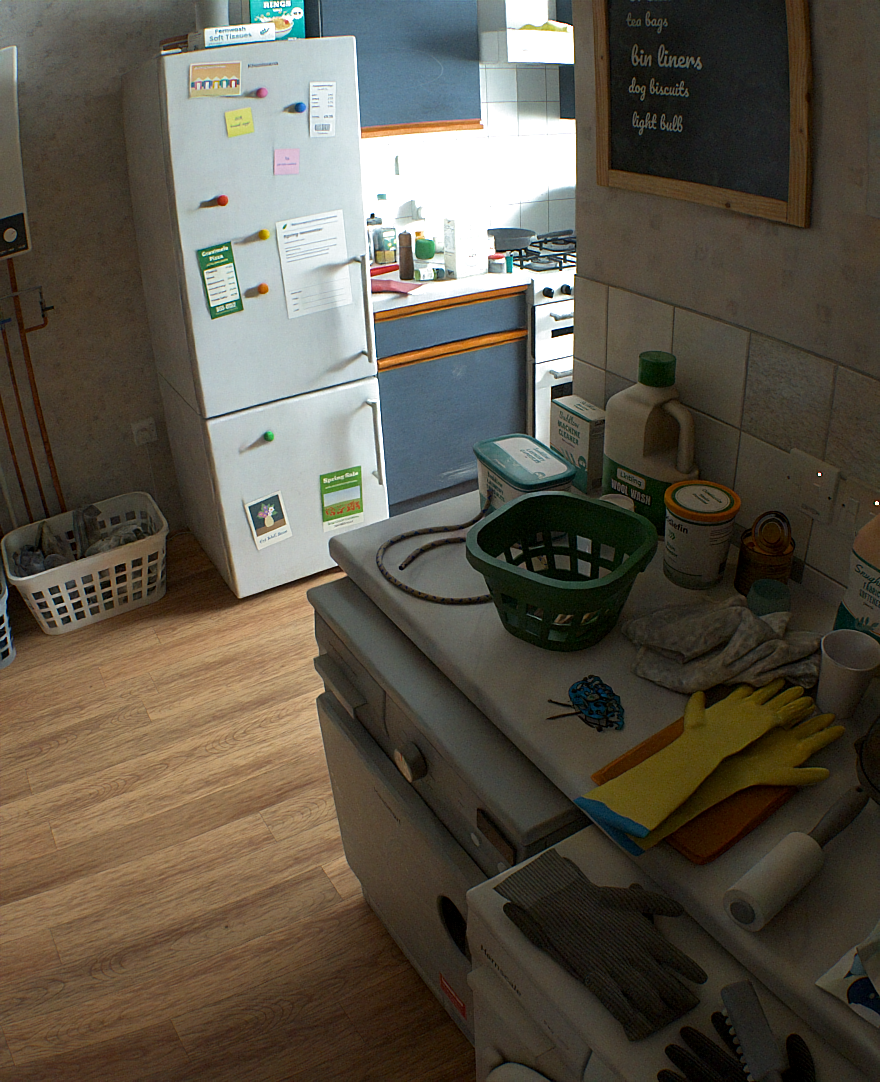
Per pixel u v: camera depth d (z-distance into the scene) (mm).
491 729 1052
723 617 1014
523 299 2946
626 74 1136
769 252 1060
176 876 1845
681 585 1210
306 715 2332
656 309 1286
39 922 1696
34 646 2635
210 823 1992
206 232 2169
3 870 1822
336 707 1350
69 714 2343
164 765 2167
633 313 1335
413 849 1179
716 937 746
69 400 2809
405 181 3100
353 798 1384
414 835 1152
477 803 995
